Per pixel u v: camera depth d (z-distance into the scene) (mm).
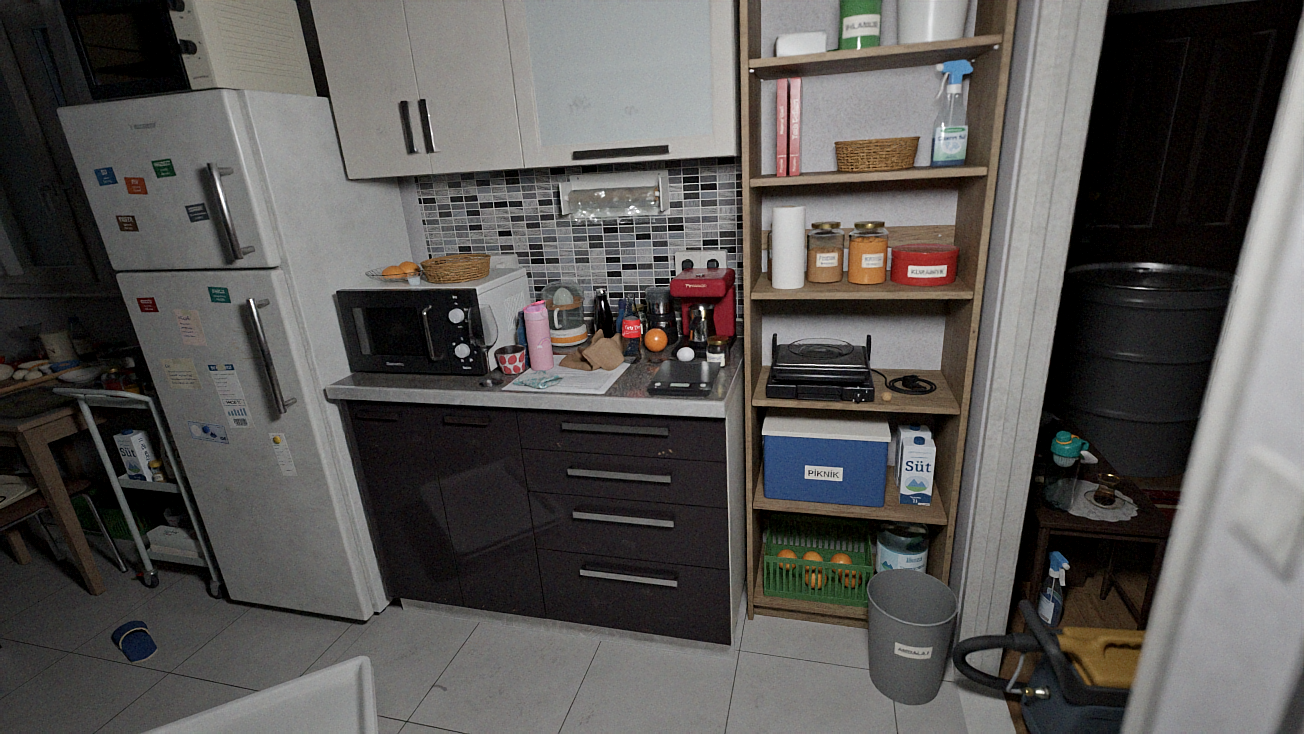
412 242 2284
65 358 2805
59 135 2546
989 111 1451
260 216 1646
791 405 1769
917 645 1620
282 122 1703
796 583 2003
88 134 1686
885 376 1894
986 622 1696
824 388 1730
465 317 1752
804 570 1978
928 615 1797
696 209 1978
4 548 2759
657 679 1847
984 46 1394
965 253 1653
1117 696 1352
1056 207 1330
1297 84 550
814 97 1783
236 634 2141
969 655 1758
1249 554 592
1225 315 2544
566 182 2007
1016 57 1382
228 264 1716
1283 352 556
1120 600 2042
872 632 1722
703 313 1840
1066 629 1497
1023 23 1339
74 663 2055
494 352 1850
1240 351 614
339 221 1914
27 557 2623
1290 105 557
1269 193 580
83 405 2149
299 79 1884
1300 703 540
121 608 2312
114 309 2793
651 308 1982
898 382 1856
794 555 2144
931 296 1572
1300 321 538
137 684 1951
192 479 2065
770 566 2006
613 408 1604
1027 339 1424
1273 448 565
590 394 1636
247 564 2144
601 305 1999
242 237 1672
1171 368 2577
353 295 1824
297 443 1883
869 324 1962
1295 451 539
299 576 2094
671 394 1585
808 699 1748
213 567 2278
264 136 1650
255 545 2098
